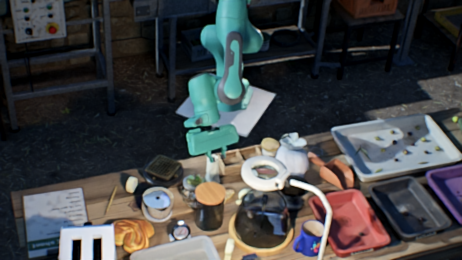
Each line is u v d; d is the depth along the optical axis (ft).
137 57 16.081
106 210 8.449
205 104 8.492
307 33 15.866
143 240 8.004
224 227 8.378
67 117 14.290
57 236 8.103
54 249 7.926
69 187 8.744
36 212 8.370
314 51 15.355
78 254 7.401
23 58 14.317
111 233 7.349
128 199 8.644
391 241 8.355
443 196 8.758
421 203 8.846
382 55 16.739
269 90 15.381
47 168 13.111
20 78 15.217
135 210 8.506
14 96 13.361
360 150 9.581
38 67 15.445
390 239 8.378
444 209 8.819
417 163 9.442
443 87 15.867
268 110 14.834
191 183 8.419
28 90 13.505
